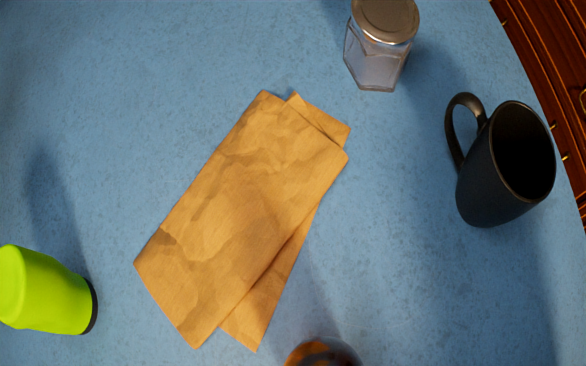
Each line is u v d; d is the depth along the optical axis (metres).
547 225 0.361
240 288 0.340
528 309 0.333
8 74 0.463
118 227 0.377
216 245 0.350
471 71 0.428
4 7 0.527
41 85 0.448
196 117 0.416
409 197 0.380
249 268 0.343
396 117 0.409
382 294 0.350
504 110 0.288
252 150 0.382
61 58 0.461
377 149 0.397
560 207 0.367
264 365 0.332
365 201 0.380
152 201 0.386
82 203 0.387
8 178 0.402
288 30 0.451
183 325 0.330
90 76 0.445
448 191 0.380
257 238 0.349
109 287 0.356
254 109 0.406
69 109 0.430
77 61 0.455
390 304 0.346
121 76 0.441
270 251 0.348
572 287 0.335
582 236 0.353
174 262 0.348
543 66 0.821
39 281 0.244
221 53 0.443
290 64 0.434
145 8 0.477
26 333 0.335
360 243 0.367
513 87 0.421
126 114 0.422
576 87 0.704
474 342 0.328
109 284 0.357
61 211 0.385
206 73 0.434
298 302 0.350
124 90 0.433
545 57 0.800
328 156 0.372
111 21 0.474
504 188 0.259
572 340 0.314
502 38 0.447
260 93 0.418
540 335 0.322
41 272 0.250
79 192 0.392
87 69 0.449
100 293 0.354
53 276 0.266
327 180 0.368
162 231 0.368
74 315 0.296
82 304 0.314
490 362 0.320
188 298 0.336
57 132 0.420
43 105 0.436
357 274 0.357
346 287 0.354
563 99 0.761
